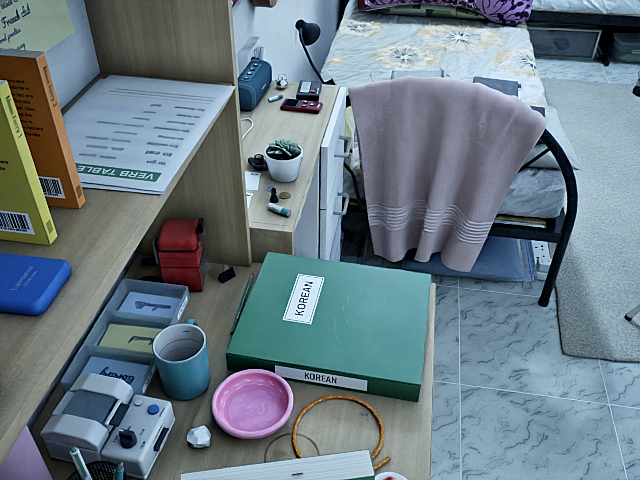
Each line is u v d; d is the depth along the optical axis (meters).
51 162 0.684
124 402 0.907
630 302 2.214
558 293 2.242
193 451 0.914
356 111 1.829
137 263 1.241
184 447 0.919
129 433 0.852
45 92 0.630
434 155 1.869
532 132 1.784
